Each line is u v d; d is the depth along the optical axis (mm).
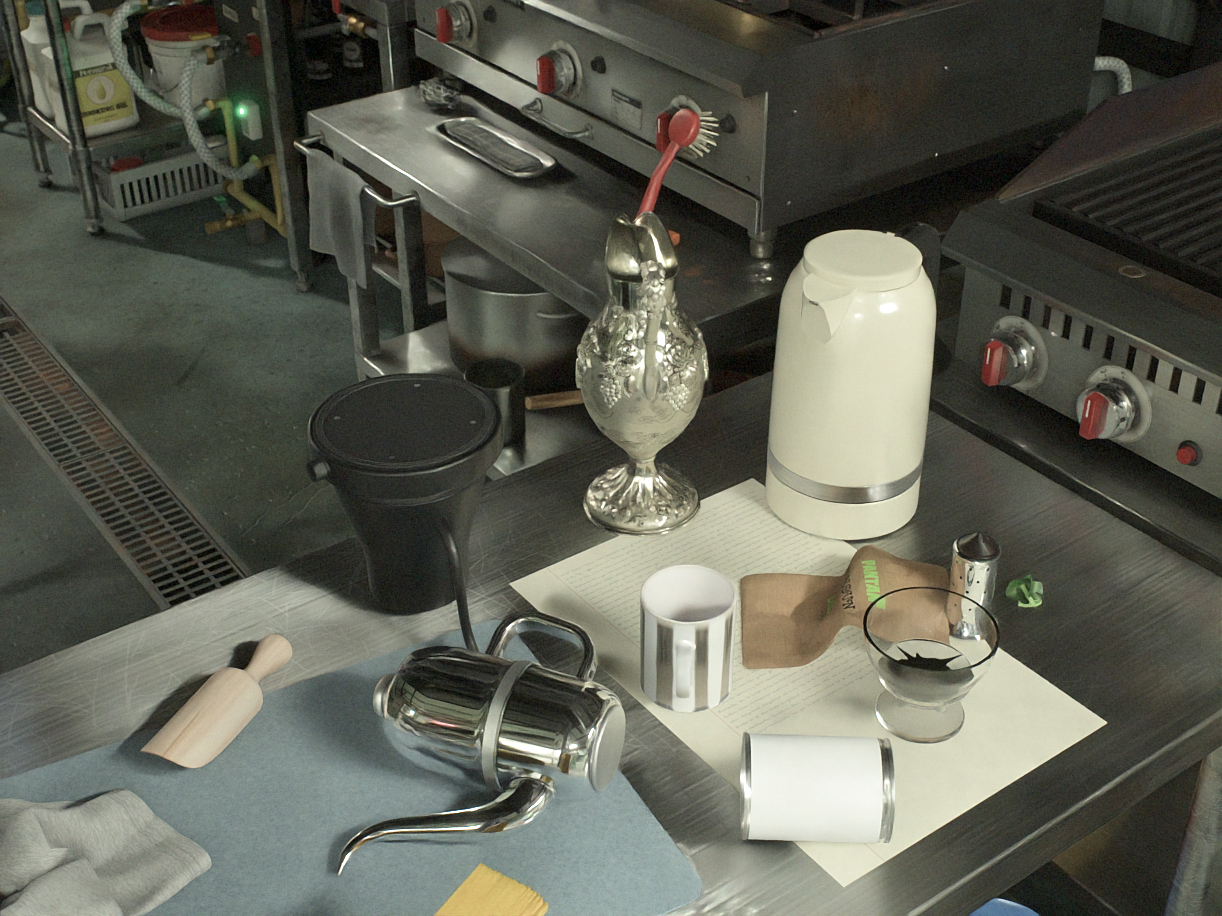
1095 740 1309
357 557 1530
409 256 3020
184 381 3209
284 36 3232
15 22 3814
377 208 3329
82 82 3658
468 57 2615
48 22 3512
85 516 2810
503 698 1206
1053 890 2075
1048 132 2422
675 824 1234
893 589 1415
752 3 2160
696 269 2184
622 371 1455
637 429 1488
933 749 1301
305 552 2715
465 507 1380
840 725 1326
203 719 1283
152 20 3829
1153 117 1824
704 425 1729
